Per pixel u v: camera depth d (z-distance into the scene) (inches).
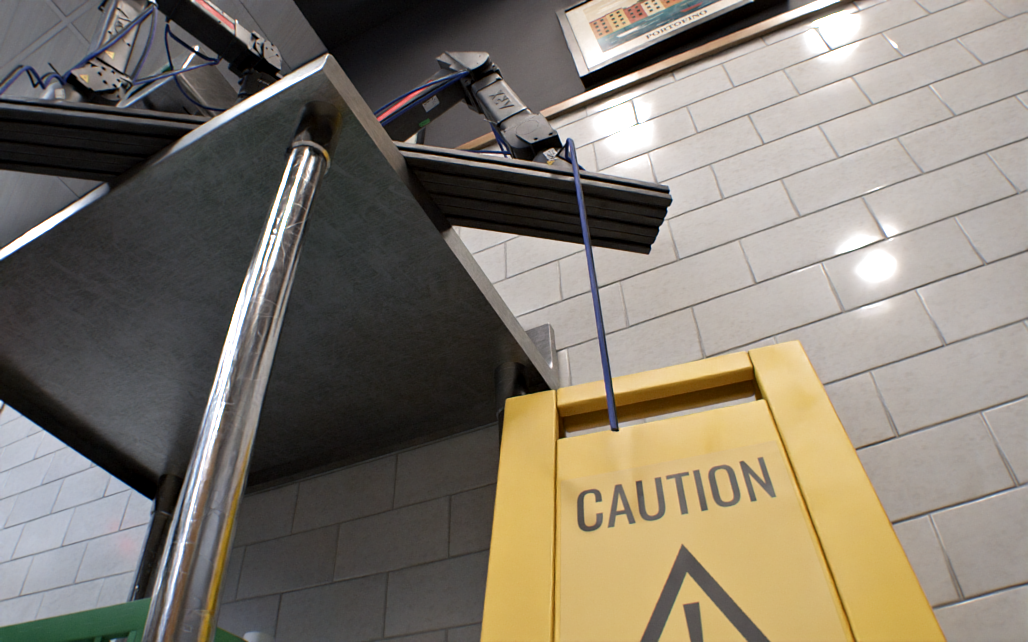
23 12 95.77
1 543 61.78
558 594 18.63
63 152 30.45
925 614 14.86
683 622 16.76
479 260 54.43
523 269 51.45
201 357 40.25
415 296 37.10
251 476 49.04
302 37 101.90
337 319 38.21
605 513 20.70
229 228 33.50
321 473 47.82
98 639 21.34
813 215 42.34
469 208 33.77
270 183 31.71
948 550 27.58
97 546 54.36
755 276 41.56
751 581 17.17
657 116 55.85
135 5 38.16
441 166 31.96
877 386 33.77
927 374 32.79
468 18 86.72
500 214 34.01
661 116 55.62
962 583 26.54
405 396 43.11
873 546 16.88
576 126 60.03
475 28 83.58
